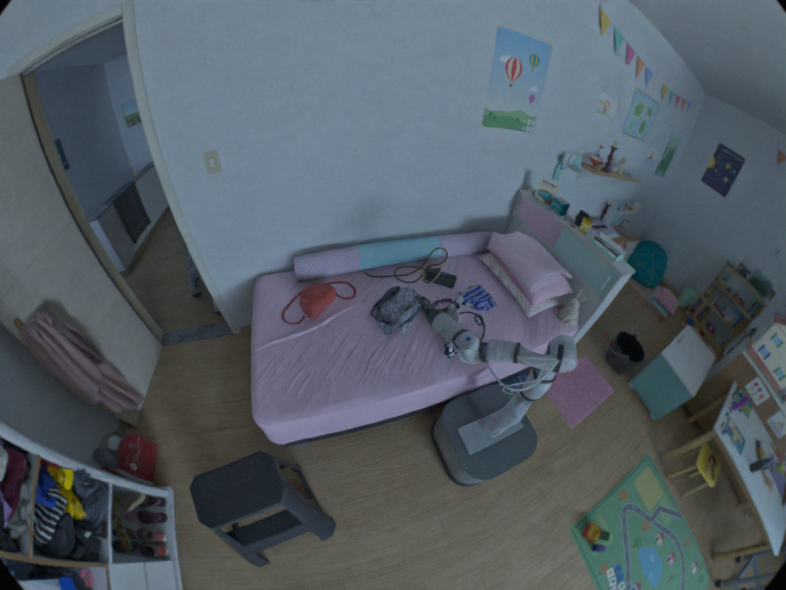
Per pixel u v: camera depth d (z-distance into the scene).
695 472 0.970
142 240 2.540
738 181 1.461
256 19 0.687
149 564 0.515
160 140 0.861
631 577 0.644
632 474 1.150
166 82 0.708
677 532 0.743
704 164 1.851
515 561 0.893
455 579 0.850
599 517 0.993
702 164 1.878
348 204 1.478
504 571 0.859
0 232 0.368
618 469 1.200
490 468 1.068
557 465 1.285
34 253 0.577
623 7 0.834
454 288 1.589
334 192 1.398
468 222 1.865
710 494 0.837
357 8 0.778
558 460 1.308
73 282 0.845
